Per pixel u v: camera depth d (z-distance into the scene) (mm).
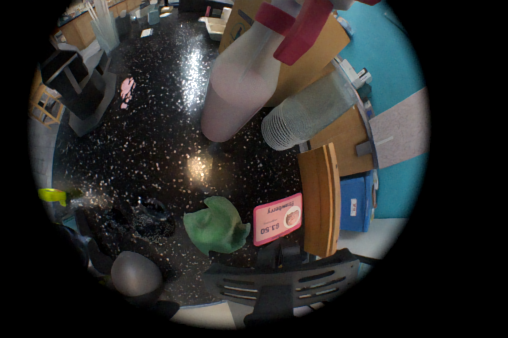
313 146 1205
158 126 213
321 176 199
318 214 178
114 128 176
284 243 91
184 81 270
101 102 170
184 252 127
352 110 687
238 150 244
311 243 158
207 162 217
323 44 113
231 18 220
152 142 199
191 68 292
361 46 583
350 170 680
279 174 249
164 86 249
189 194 185
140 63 253
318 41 110
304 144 1357
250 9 141
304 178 249
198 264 119
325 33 92
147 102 223
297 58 50
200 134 234
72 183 77
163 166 190
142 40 293
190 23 414
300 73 188
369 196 393
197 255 131
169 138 212
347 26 560
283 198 228
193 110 248
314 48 125
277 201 219
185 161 206
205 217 153
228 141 245
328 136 995
